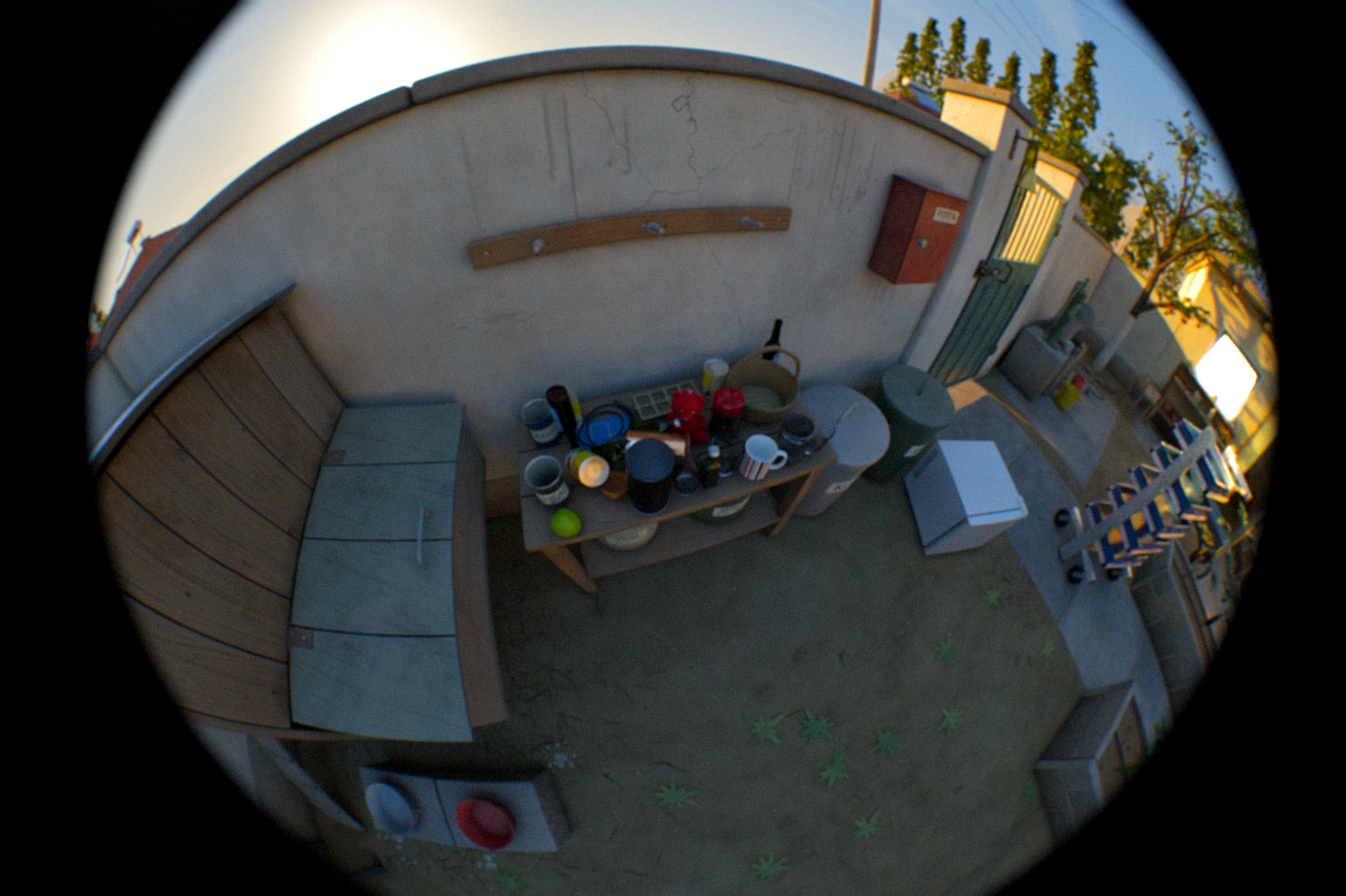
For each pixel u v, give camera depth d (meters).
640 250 0.777
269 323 0.405
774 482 0.868
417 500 0.596
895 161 0.753
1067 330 1.766
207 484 0.195
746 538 1.391
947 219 0.799
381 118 0.346
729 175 0.698
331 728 0.188
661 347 1.020
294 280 0.448
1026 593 1.015
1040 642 0.806
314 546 0.413
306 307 0.505
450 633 0.434
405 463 0.648
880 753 0.678
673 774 0.704
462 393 0.882
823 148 0.691
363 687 0.282
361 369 0.689
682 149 0.624
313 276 0.473
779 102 0.582
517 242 0.640
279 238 0.368
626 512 0.795
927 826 0.356
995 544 1.248
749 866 0.390
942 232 0.835
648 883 0.334
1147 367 1.852
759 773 0.696
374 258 0.532
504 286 0.719
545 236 0.654
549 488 0.714
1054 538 1.185
